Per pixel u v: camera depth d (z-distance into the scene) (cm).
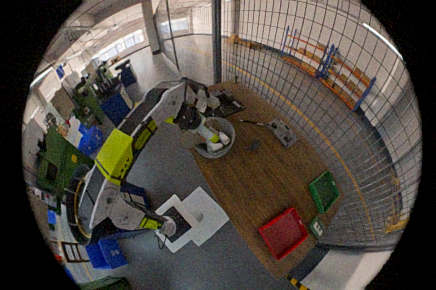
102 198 9.0
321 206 34.1
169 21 141.8
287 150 53.0
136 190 95.2
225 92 69.3
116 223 11.2
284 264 25.4
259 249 30.8
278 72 283.6
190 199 111.9
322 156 137.9
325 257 45.2
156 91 18.4
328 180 42.4
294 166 48.5
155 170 128.5
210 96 30.8
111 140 13.4
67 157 56.6
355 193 97.3
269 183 44.9
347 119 195.1
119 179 12.1
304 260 64.9
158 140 151.6
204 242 89.3
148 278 52.5
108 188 10.3
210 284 60.2
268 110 67.8
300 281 37.7
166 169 129.8
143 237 84.1
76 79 80.7
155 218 24.1
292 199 40.6
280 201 40.7
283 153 52.2
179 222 43.5
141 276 51.4
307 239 29.9
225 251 84.2
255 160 50.5
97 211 8.0
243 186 44.6
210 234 93.2
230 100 70.1
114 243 64.9
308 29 224.9
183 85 20.9
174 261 73.9
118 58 748.9
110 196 10.5
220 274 68.5
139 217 18.1
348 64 177.7
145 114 16.5
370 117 168.6
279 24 316.6
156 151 142.4
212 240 90.7
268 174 47.0
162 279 56.5
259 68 287.0
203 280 63.1
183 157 138.5
